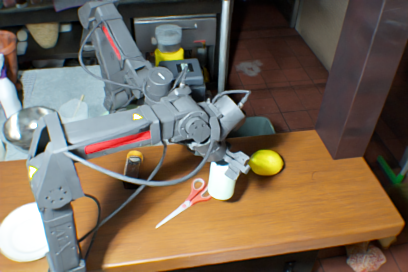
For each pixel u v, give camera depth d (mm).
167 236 953
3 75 1264
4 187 1063
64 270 722
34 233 946
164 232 962
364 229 978
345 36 1027
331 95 1136
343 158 1167
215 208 1021
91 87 1542
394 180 2313
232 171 816
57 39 2897
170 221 987
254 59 3499
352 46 997
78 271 737
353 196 1060
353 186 1088
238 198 1048
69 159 546
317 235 962
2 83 1274
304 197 1055
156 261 906
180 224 980
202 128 679
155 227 972
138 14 2545
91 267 886
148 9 2535
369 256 1927
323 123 1204
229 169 820
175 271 1485
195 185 1081
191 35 2766
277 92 3100
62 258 699
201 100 1427
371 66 956
